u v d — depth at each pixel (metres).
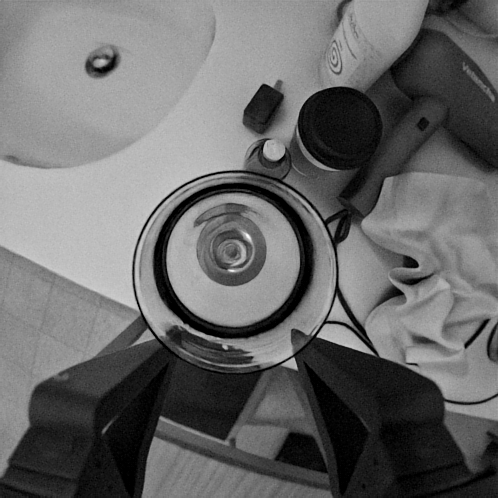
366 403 0.069
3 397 1.165
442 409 0.062
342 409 0.100
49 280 1.154
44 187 0.304
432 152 0.315
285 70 0.307
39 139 0.431
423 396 0.064
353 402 0.076
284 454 1.187
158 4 0.380
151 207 0.308
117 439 0.089
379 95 0.311
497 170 0.306
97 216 0.307
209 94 0.306
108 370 0.083
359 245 0.316
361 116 0.205
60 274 0.309
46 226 0.305
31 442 0.056
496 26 0.290
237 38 0.304
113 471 0.067
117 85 0.445
